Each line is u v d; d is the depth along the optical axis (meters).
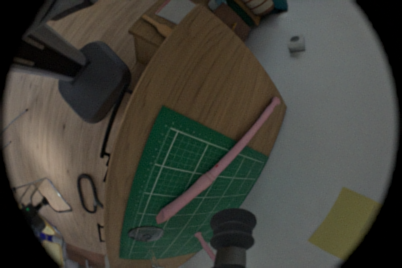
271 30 0.438
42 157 0.344
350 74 0.113
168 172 0.141
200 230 0.218
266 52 0.433
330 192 0.115
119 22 0.527
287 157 0.246
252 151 0.222
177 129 0.135
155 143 0.126
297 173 0.207
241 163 0.213
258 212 0.238
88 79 0.393
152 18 0.334
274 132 0.263
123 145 0.110
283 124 0.289
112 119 0.173
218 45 0.137
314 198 0.143
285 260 0.093
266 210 0.225
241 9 0.437
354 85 0.105
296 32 0.298
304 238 0.103
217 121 0.164
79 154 0.596
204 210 0.198
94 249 0.606
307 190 0.167
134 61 0.693
